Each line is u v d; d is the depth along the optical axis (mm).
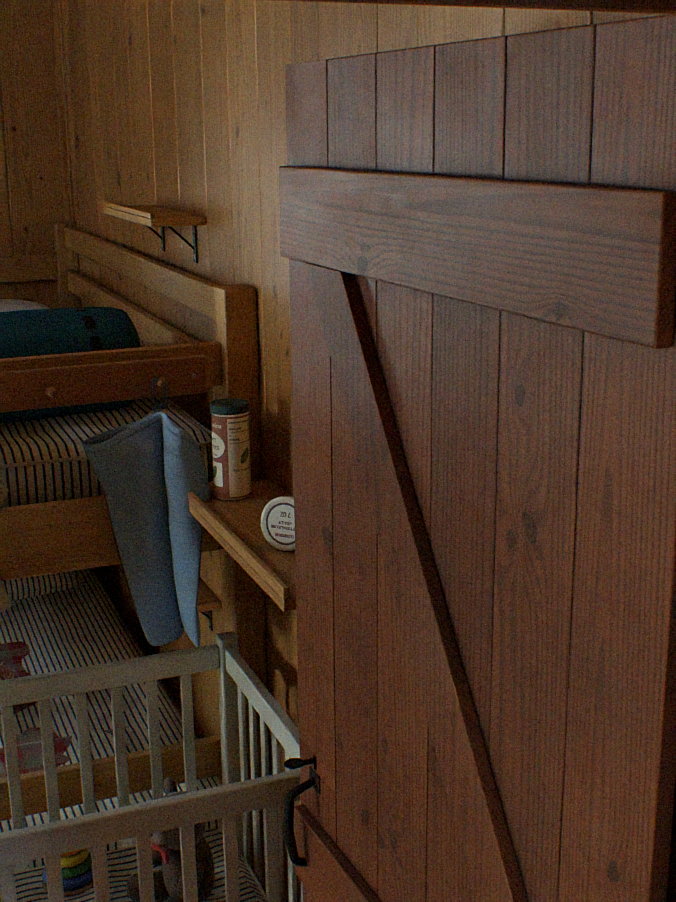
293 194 1545
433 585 1334
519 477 1160
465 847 1318
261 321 2384
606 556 1044
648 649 1004
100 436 2305
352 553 1555
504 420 1173
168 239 2998
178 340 2828
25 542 2335
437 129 1225
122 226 3479
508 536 1192
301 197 1522
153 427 2301
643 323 931
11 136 4058
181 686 2492
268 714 2248
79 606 3887
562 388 1075
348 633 1599
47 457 2396
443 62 1197
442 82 1204
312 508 1665
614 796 1075
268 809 2005
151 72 2977
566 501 1091
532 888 1229
